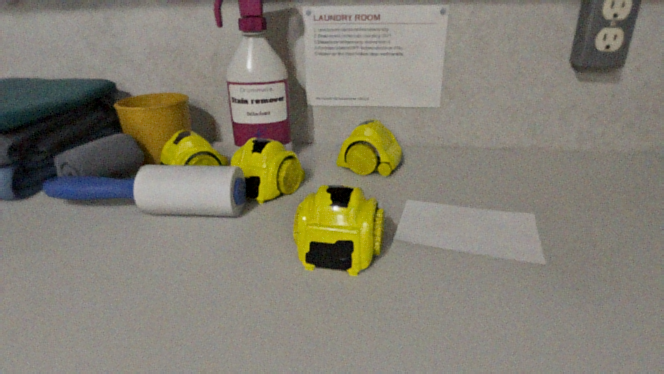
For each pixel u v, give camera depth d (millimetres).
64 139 486
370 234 309
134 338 256
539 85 544
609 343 245
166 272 321
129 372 231
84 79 579
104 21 574
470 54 537
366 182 478
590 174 492
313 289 300
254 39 476
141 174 388
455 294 292
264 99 492
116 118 595
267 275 316
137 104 565
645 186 457
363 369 233
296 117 605
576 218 391
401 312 276
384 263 329
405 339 254
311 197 334
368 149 480
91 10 569
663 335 249
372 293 295
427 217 394
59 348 248
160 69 597
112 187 401
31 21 586
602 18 469
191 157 474
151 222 396
